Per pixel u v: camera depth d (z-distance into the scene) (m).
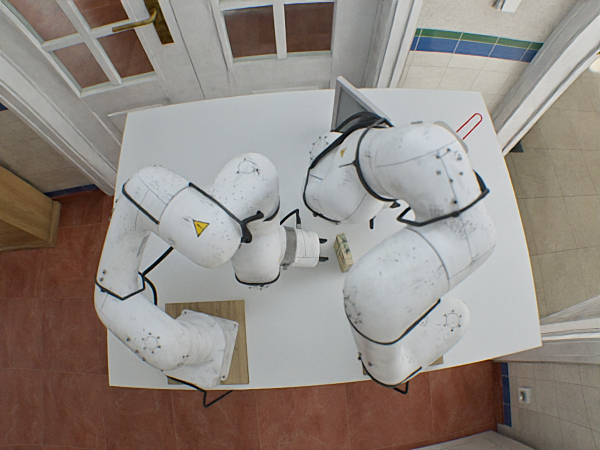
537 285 1.623
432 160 0.297
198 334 0.576
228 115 0.910
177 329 0.494
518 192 1.777
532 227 1.716
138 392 1.503
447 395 1.485
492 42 0.940
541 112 1.187
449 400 1.477
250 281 0.602
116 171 1.724
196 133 0.896
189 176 0.860
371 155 0.360
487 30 0.893
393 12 0.853
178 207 0.401
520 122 1.270
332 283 0.780
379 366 0.394
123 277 0.481
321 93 0.927
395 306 0.307
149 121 0.913
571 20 0.800
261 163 0.442
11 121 1.055
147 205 0.408
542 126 1.915
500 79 1.122
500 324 0.743
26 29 0.814
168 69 1.112
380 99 0.921
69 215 1.771
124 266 0.472
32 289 1.647
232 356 0.724
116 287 0.477
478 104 0.921
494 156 0.870
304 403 1.494
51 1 2.400
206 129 0.899
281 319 0.759
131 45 2.147
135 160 0.878
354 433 1.448
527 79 1.060
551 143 1.878
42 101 1.068
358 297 0.319
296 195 0.840
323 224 0.819
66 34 2.249
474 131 0.893
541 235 1.702
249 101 0.922
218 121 0.905
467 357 0.724
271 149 0.877
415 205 0.329
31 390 1.484
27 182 1.517
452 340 0.465
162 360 0.462
